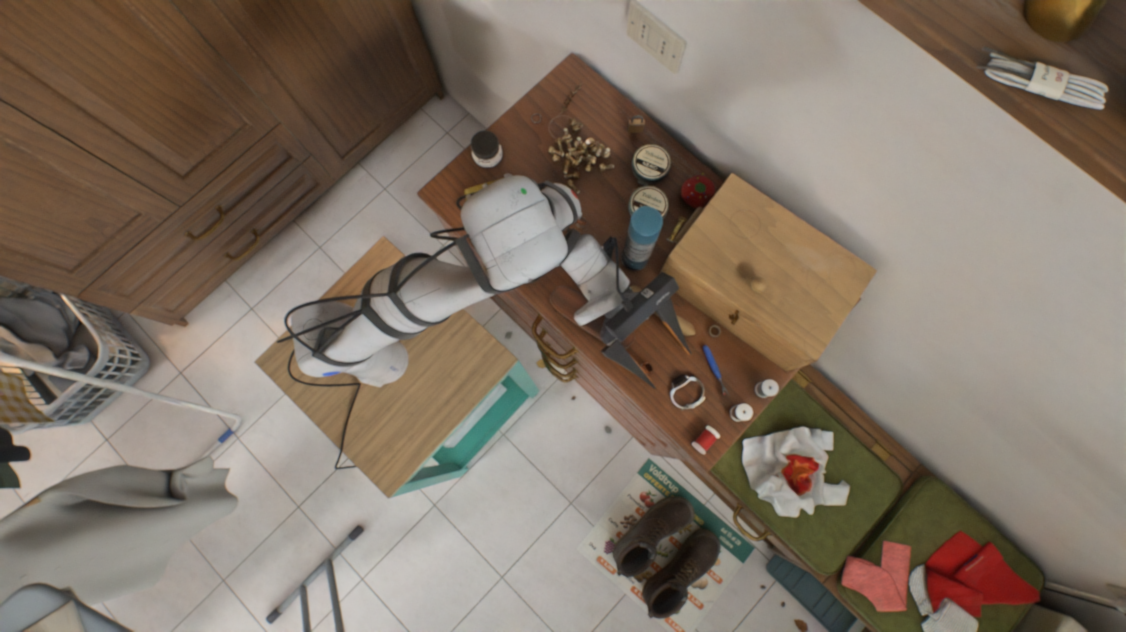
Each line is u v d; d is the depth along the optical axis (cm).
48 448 186.4
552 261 60.6
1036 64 44.2
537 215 59.9
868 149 81.2
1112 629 136.3
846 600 135.8
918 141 73.9
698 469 161.3
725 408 103.9
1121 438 86.5
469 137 209.1
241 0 126.9
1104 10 46.3
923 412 126.2
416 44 178.5
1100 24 46.0
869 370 130.3
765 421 141.9
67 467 185.1
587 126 116.0
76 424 183.1
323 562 176.3
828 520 137.0
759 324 94.7
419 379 115.7
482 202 58.6
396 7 161.8
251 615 175.5
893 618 132.1
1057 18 44.4
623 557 175.0
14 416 125.2
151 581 161.8
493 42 148.9
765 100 89.4
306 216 203.0
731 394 104.4
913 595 133.0
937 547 135.6
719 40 87.0
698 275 95.2
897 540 135.7
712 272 95.3
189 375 191.2
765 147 98.1
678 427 103.3
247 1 128.1
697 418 103.6
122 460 185.5
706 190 108.7
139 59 119.5
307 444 186.2
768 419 142.0
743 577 176.9
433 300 68.0
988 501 134.8
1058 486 108.5
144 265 159.7
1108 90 44.8
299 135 168.8
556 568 177.8
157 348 193.2
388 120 194.7
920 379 116.9
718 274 95.2
